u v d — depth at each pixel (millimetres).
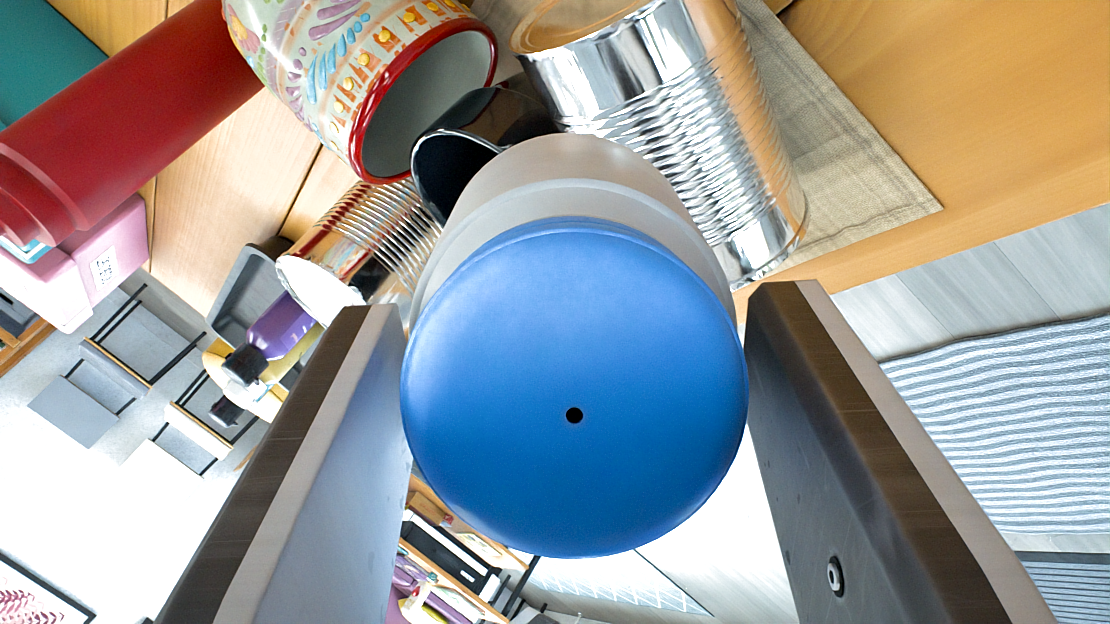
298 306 638
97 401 4277
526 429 76
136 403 4473
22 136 333
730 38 234
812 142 294
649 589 3527
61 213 342
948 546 55
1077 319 1204
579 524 79
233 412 818
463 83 351
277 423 76
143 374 4529
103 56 554
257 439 4755
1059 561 1710
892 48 251
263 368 623
